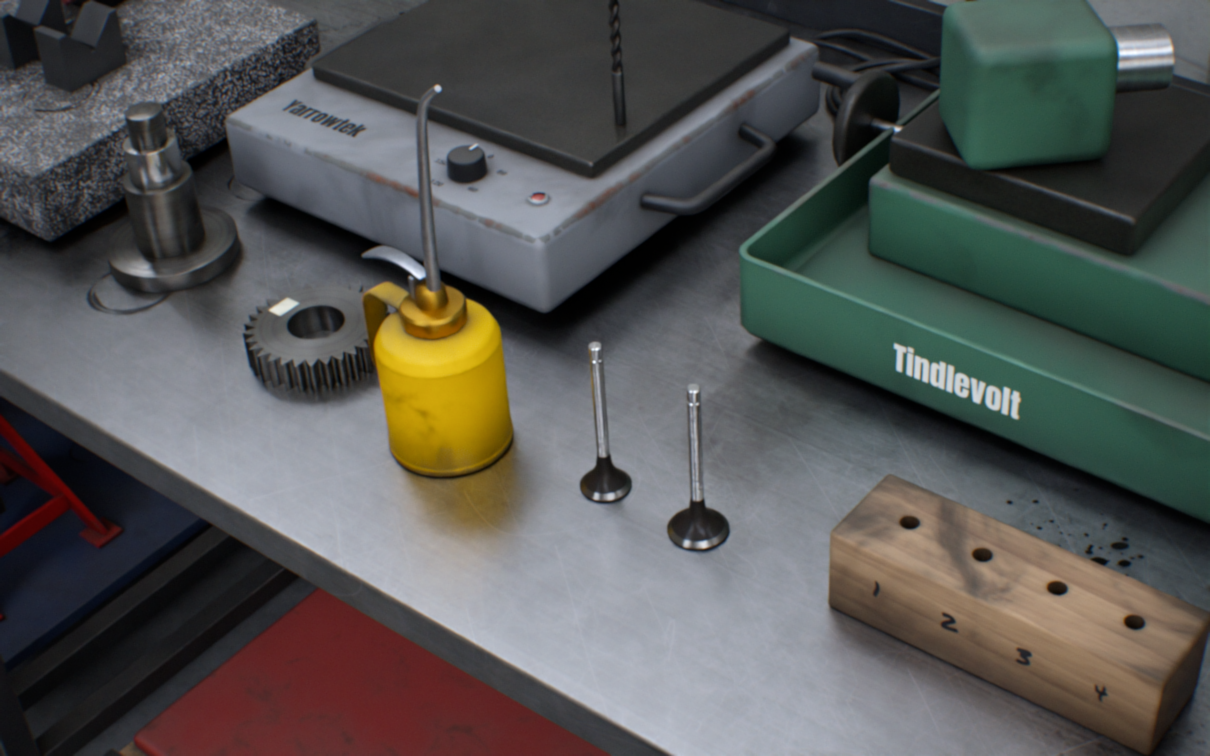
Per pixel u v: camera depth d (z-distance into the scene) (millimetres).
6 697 1880
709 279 1302
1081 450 1088
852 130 1301
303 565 1113
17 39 1478
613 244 1285
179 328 1291
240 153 1388
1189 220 1162
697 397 1032
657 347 1242
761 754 956
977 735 956
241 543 2265
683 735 970
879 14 1546
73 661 2095
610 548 1088
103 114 1414
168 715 2047
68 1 1548
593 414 1189
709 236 1346
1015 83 1118
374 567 1086
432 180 1285
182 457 1176
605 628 1036
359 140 1336
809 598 1046
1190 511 1056
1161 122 1204
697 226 1357
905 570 981
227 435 1192
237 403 1218
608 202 1262
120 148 1403
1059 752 943
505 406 1151
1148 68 1143
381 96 1374
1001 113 1130
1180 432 1031
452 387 1106
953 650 989
